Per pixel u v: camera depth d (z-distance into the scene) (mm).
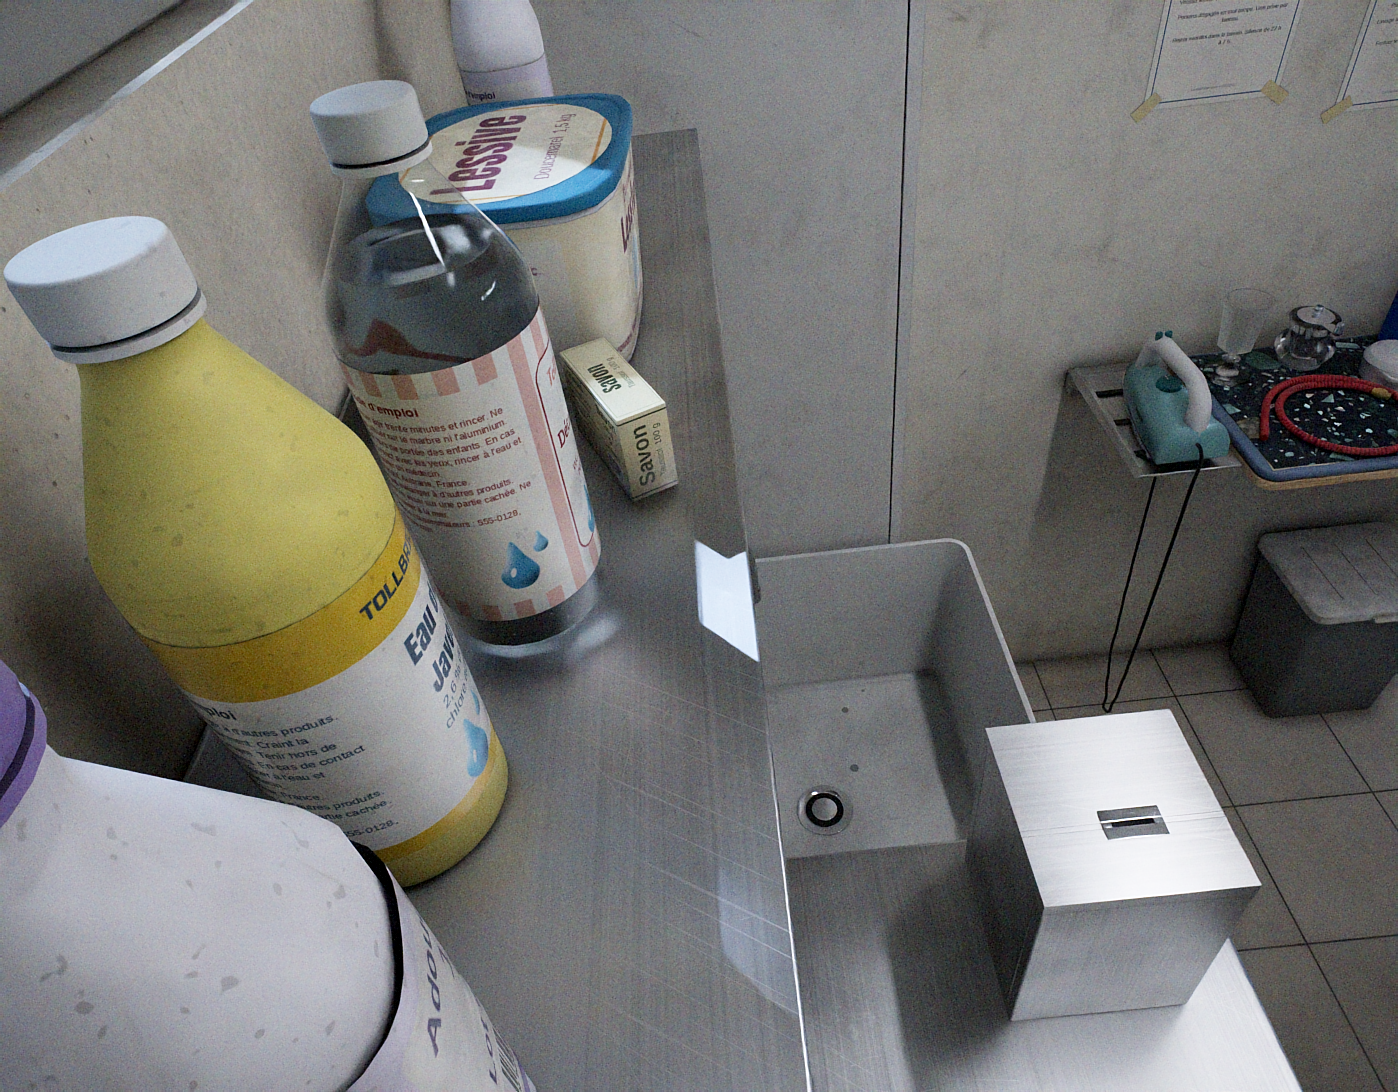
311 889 179
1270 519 2055
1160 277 1638
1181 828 667
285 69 547
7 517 301
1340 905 1830
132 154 390
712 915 348
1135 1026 764
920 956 823
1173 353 1506
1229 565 2148
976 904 852
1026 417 1829
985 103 1422
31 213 327
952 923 842
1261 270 1640
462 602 437
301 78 568
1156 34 1368
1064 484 1953
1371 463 1454
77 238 234
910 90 1041
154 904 151
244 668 272
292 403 268
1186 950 697
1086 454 1901
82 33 435
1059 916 647
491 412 366
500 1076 250
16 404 310
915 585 1537
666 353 651
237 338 458
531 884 365
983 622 1389
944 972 811
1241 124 1464
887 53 1012
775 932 341
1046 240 1579
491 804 378
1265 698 2150
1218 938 686
